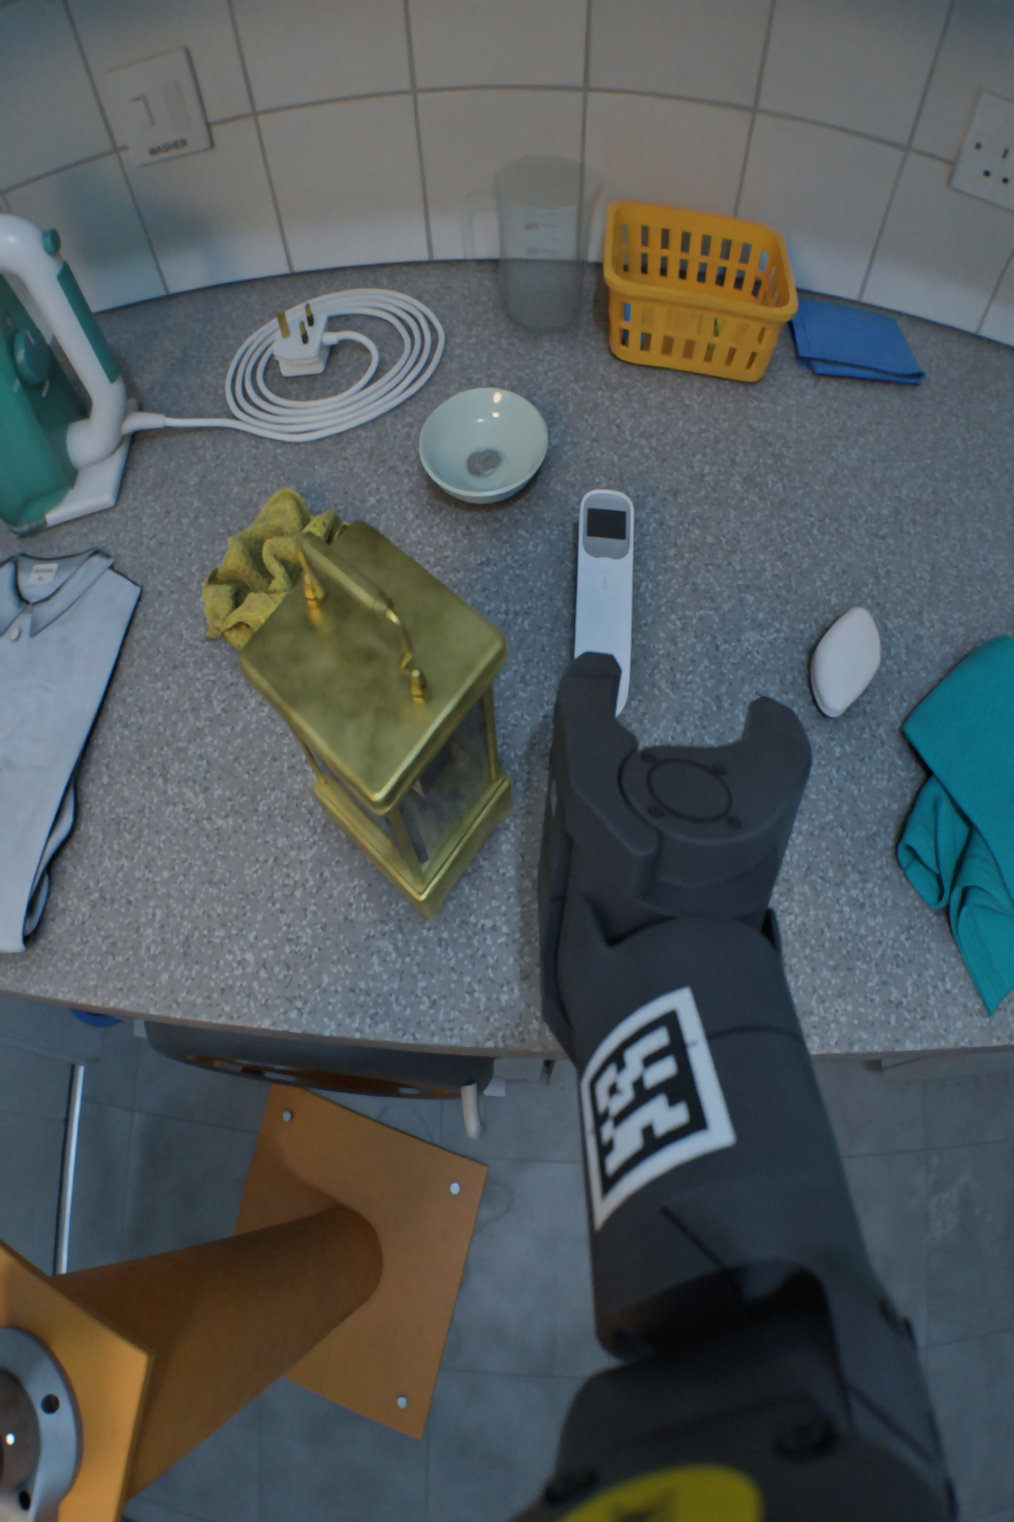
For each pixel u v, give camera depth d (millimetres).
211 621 459
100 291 595
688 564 491
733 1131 136
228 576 467
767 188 515
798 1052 157
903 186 483
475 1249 1180
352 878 426
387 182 535
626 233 573
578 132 493
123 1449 336
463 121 488
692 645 471
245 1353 557
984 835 402
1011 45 350
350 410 539
